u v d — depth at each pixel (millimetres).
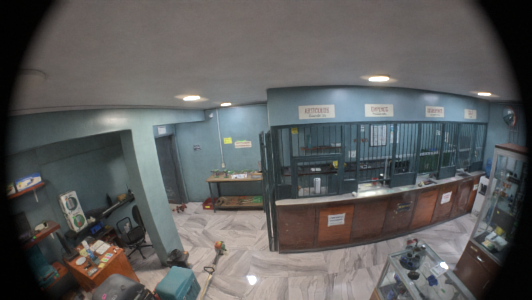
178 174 4498
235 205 4079
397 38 598
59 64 367
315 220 2437
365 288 1700
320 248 2593
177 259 2119
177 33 531
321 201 2366
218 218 3894
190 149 4435
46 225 1075
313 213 2423
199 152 4433
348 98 2149
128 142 1874
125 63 647
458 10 245
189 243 2980
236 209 4286
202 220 3816
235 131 4240
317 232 2481
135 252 2548
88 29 294
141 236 2478
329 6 439
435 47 576
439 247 1860
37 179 1031
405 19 423
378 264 2031
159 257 2288
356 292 1680
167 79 1125
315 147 4076
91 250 1491
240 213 4082
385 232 2425
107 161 2675
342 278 1964
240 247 2883
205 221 3773
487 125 1905
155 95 1587
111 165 2775
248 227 3494
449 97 1936
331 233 2482
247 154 4343
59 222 1446
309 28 612
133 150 1891
